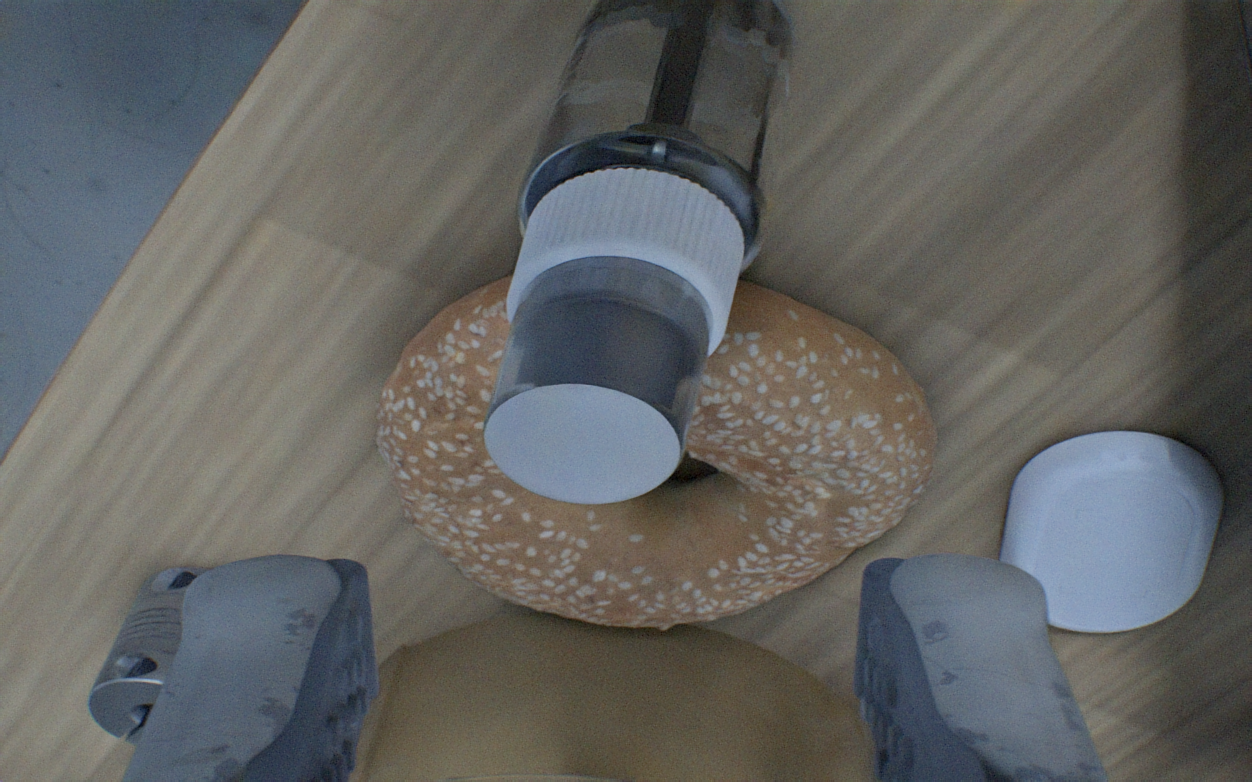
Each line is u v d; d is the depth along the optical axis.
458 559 0.353
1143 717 0.403
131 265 0.349
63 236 1.472
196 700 0.142
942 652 0.147
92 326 0.360
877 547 0.377
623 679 0.382
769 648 0.400
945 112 0.308
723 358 0.317
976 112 0.308
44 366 1.568
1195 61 0.296
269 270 0.345
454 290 0.344
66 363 0.367
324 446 0.374
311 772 0.139
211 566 0.401
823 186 0.321
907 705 0.144
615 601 0.357
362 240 0.339
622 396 0.209
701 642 0.394
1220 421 0.346
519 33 0.307
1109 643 0.389
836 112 0.311
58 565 0.406
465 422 0.331
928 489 0.365
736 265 0.242
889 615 0.154
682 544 0.353
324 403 0.366
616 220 0.233
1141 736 0.408
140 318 0.356
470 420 0.331
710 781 0.365
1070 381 0.343
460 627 0.405
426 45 0.310
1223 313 0.329
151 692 0.375
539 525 0.346
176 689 0.144
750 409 0.321
